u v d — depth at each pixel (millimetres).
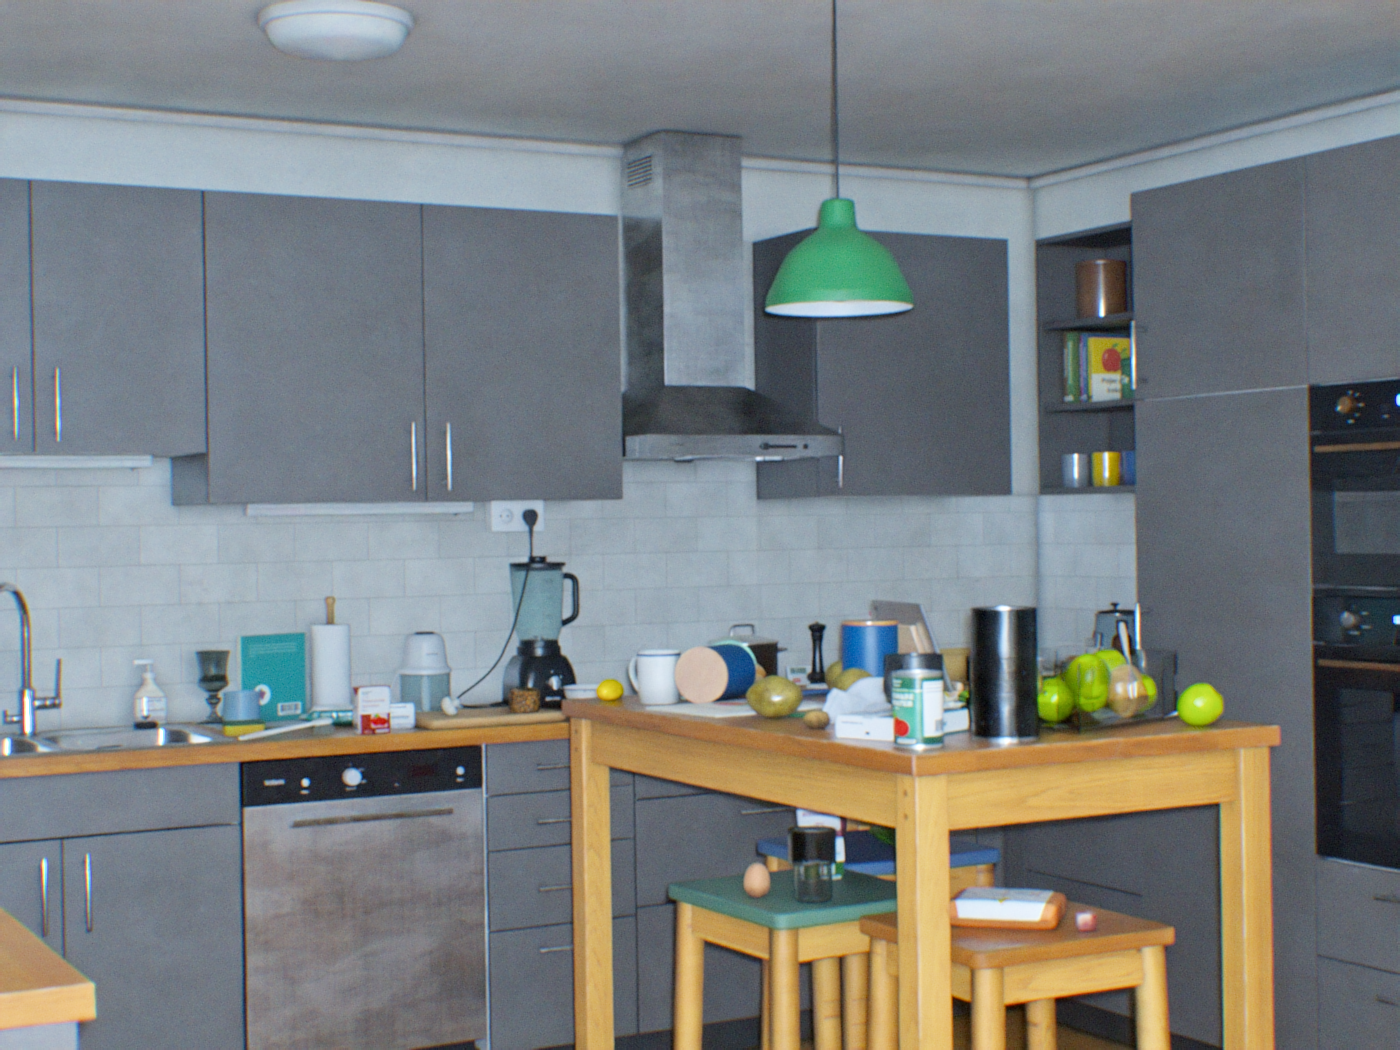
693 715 3666
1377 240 4584
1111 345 6102
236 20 4391
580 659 5852
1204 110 5548
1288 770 4845
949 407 6037
